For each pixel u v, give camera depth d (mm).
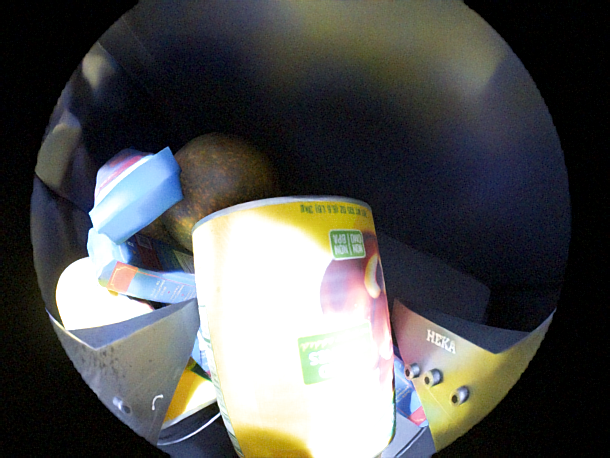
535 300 117
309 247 75
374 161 113
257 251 75
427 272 198
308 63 70
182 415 69
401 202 138
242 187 124
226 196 120
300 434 59
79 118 104
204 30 68
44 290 95
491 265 144
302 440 58
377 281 86
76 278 94
